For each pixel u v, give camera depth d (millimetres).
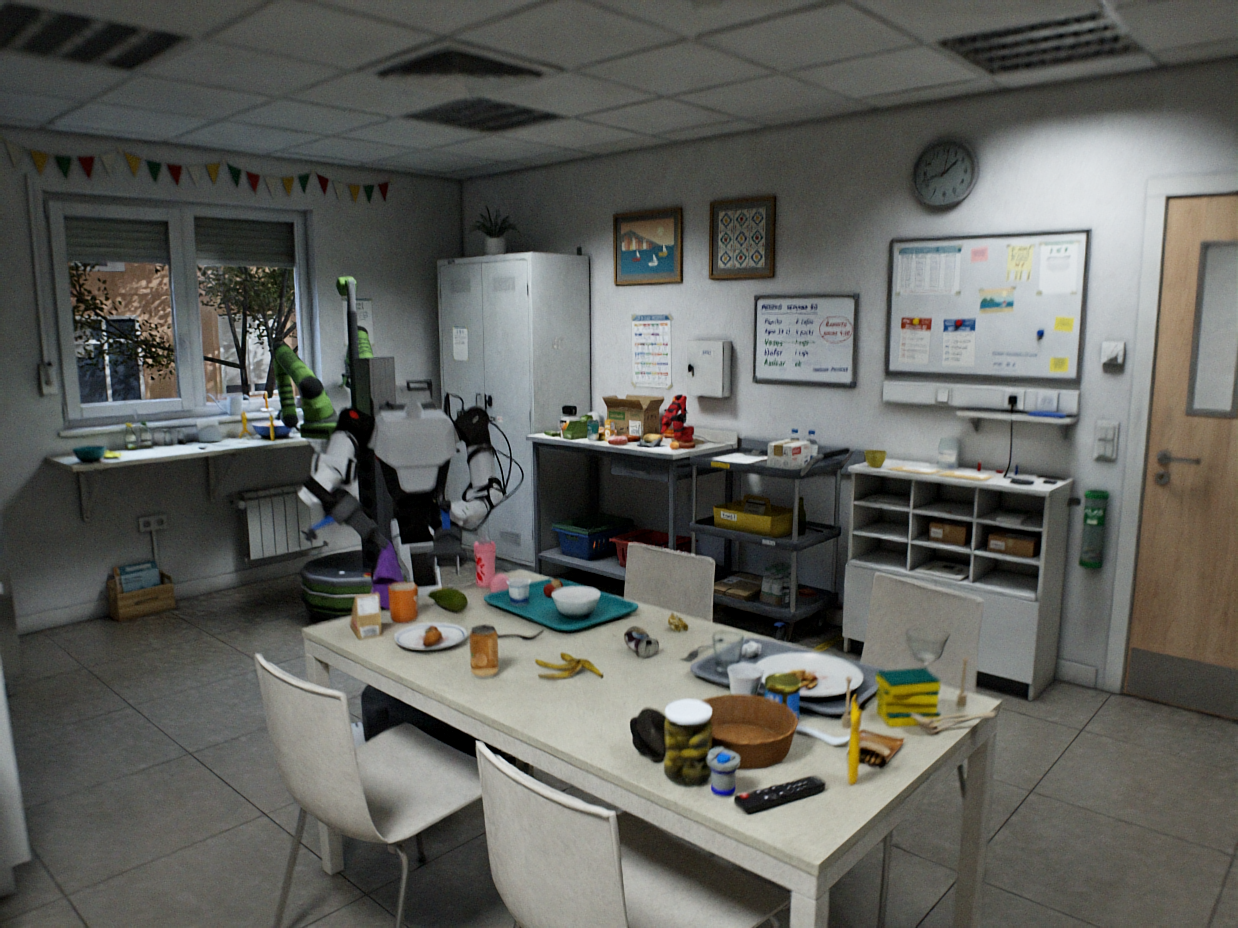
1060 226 3650
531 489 5356
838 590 4589
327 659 2357
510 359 5336
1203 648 3481
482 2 2696
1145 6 2668
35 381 4400
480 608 2603
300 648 4304
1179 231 3359
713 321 4907
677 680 2080
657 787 1602
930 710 1837
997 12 2762
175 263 4922
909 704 1840
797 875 1399
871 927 2298
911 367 4160
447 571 5626
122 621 4675
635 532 5153
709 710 1606
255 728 3451
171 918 2325
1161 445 3499
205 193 4922
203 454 4639
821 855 1390
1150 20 2794
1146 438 3527
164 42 3060
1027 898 2399
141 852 2620
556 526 5241
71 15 2750
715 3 2612
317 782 1952
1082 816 2796
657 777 1637
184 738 3359
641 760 1702
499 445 5506
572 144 4966
